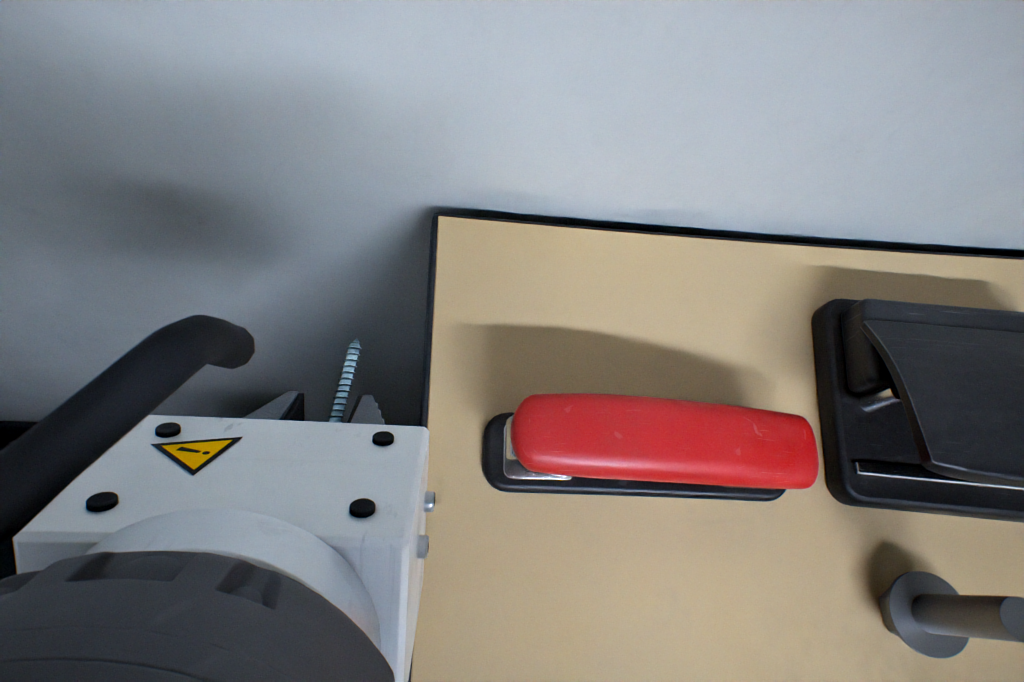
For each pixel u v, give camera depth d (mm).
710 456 329
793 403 401
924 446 330
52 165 397
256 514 169
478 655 341
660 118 344
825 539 381
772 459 340
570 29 293
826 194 406
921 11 288
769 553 375
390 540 176
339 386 286
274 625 126
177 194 419
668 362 398
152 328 625
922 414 336
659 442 324
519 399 379
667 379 395
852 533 384
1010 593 387
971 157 376
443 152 371
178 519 165
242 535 162
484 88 326
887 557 383
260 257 491
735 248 425
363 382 769
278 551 162
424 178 394
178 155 383
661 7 283
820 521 384
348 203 421
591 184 397
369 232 454
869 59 310
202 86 332
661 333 402
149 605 120
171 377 100
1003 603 315
